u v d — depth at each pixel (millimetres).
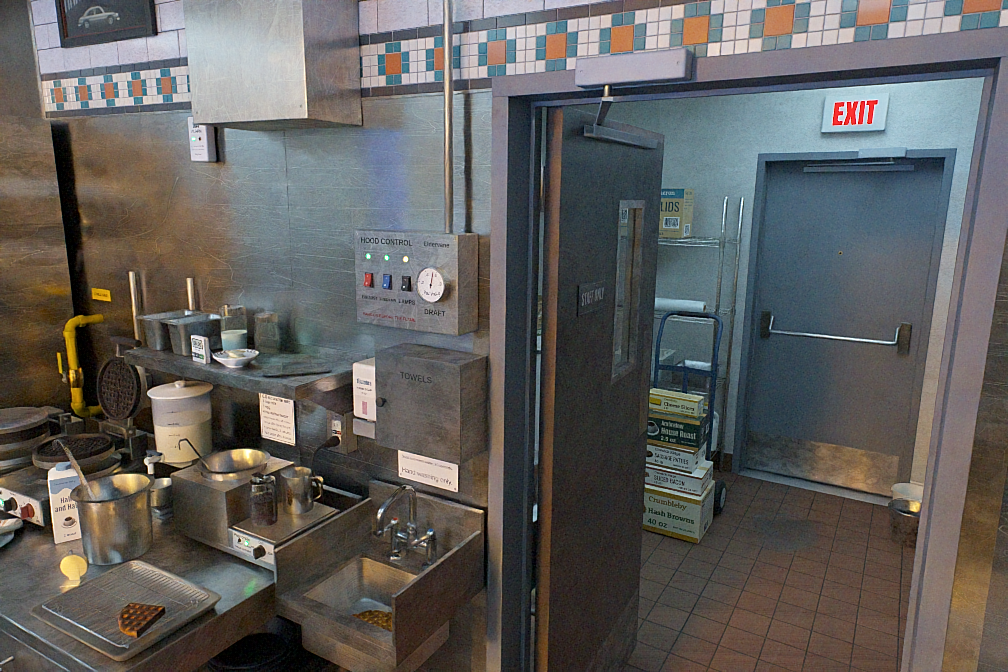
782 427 4559
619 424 2345
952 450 1225
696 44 1337
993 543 1219
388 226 1796
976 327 1177
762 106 4197
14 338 2427
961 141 3735
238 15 1682
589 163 1866
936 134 3784
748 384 4604
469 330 1668
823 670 2742
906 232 4028
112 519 1763
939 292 3893
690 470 3688
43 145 2439
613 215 2075
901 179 3998
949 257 3844
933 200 3938
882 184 4049
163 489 2069
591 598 2270
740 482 4499
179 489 1886
